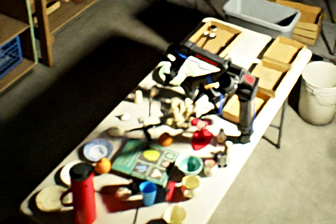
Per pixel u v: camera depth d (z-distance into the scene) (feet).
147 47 15.577
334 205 11.234
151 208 8.162
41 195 8.224
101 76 14.447
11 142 12.394
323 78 13.462
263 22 12.339
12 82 13.610
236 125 9.679
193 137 9.369
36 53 15.179
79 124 12.948
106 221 7.944
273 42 11.808
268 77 10.796
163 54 15.329
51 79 14.278
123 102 10.082
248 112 8.758
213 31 12.023
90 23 16.493
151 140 9.284
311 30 14.784
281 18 13.083
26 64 14.147
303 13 15.470
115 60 15.034
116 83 14.231
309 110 12.976
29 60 14.290
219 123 9.707
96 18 16.728
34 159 12.002
